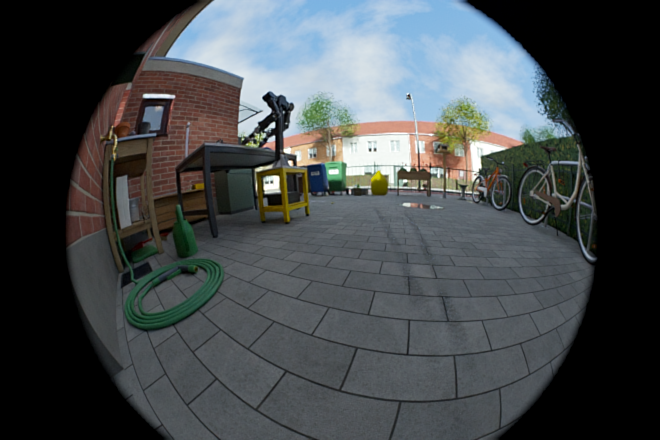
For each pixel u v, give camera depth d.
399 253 0.676
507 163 1.753
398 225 1.118
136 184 0.940
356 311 0.372
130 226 0.481
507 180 1.452
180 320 0.275
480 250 0.596
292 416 0.128
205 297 0.376
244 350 0.248
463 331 0.239
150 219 0.637
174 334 0.225
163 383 0.086
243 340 0.273
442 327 0.272
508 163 1.718
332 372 0.216
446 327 0.268
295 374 0.210
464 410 0.074
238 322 0.324
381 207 1.955
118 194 0.381
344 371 0.217
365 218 1.383
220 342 0.253
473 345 0.194
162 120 1.062
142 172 0.779
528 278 0.288
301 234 1.024
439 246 0.705
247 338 0.281
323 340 0.291
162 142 1.158
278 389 0.176
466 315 0.280
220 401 0.120
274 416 0.123
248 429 0.086
